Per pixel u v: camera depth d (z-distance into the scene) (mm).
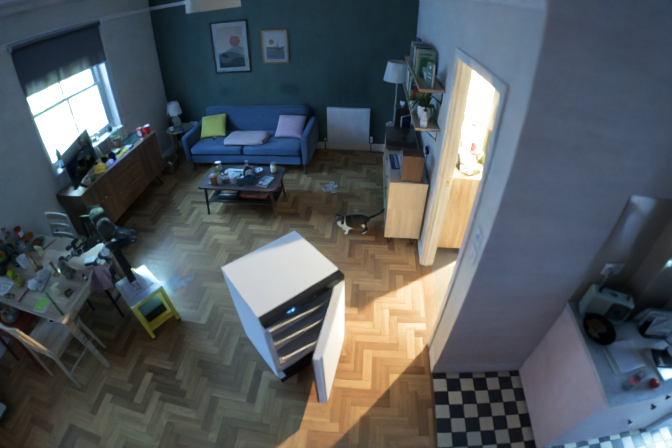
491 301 1799
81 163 2984
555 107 1098
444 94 2533
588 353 1482
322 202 4147
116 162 3410
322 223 3814
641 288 1528
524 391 2145
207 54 4478
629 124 1086
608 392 1275
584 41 931
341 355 2484
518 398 2117
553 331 1909
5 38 1923
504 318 1898
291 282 1996
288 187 4418
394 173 3173
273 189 3615
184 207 4031
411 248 3491
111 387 2067
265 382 2269
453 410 2090
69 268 2011
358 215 3593
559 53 975
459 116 2336
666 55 886
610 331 1528
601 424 1483
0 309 2033
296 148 4423
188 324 2642
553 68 1011
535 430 1860
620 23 863
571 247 1511
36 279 1928
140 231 3625
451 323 2005
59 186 2918
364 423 2037
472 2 1703
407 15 4007
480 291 1749
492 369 2300
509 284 1703
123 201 3575
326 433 1974
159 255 3313
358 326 2709
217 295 2925
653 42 871
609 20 866
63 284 1968
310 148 4492
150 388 2120
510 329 1972
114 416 1883
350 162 4991
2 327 1486
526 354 2176
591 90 1034
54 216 2528
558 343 1825
